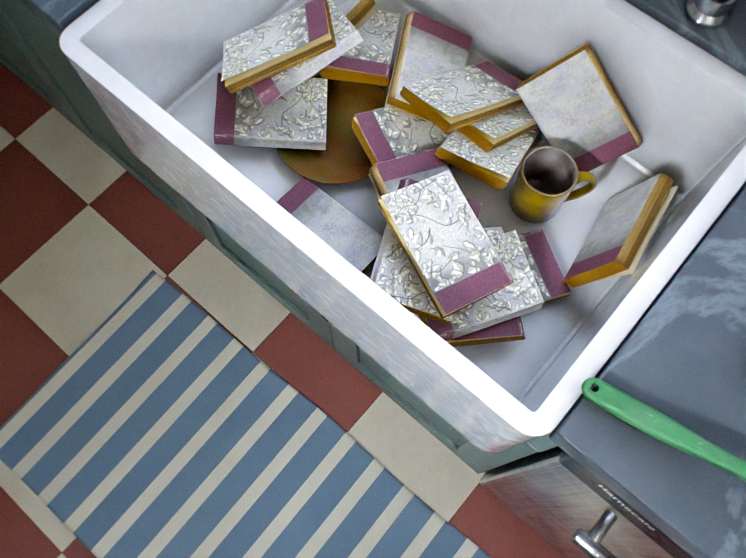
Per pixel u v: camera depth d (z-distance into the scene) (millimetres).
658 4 838
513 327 892
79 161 1802
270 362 1620
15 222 1743
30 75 1648
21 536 1491
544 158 957
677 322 702
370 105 1056
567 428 666
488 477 1317
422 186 846
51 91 1551
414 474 1534
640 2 843
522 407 685
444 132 1015
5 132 1832
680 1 839
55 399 1586
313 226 970
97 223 1742
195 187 904
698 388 679
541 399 719
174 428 1563
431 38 1033
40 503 1514
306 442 1552
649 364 687
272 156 1037
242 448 1548
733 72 819
